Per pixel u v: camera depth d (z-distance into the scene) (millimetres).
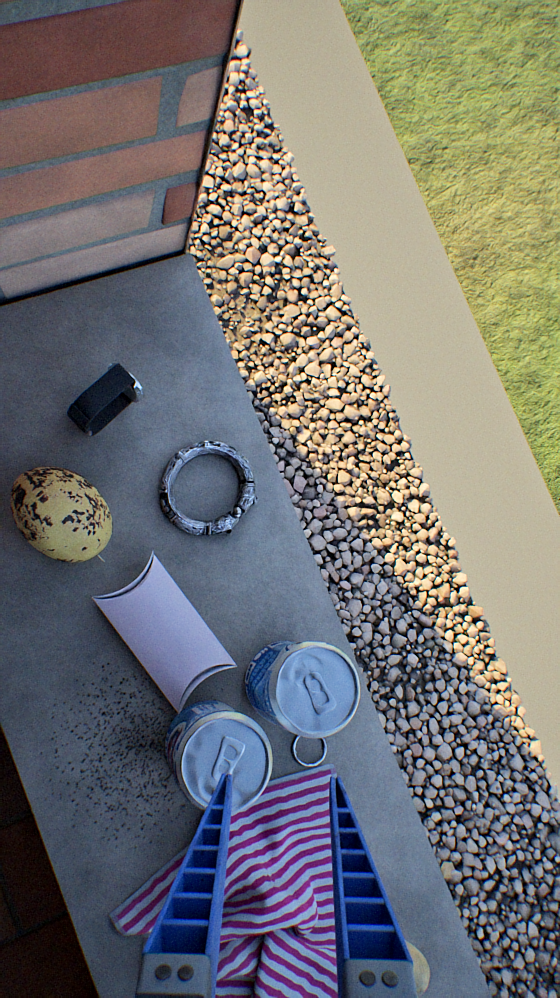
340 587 1303
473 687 1315
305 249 1386
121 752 660
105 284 724
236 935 625
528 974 1256
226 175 1372
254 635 699
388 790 701
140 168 592
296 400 1345
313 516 1316
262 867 645
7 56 432
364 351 1375
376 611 1300
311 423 1330
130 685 670
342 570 1301
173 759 590
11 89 458
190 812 664
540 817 1313
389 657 1292
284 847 670
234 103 1400
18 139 504
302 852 676
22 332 701
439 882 697
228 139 1382
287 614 708
